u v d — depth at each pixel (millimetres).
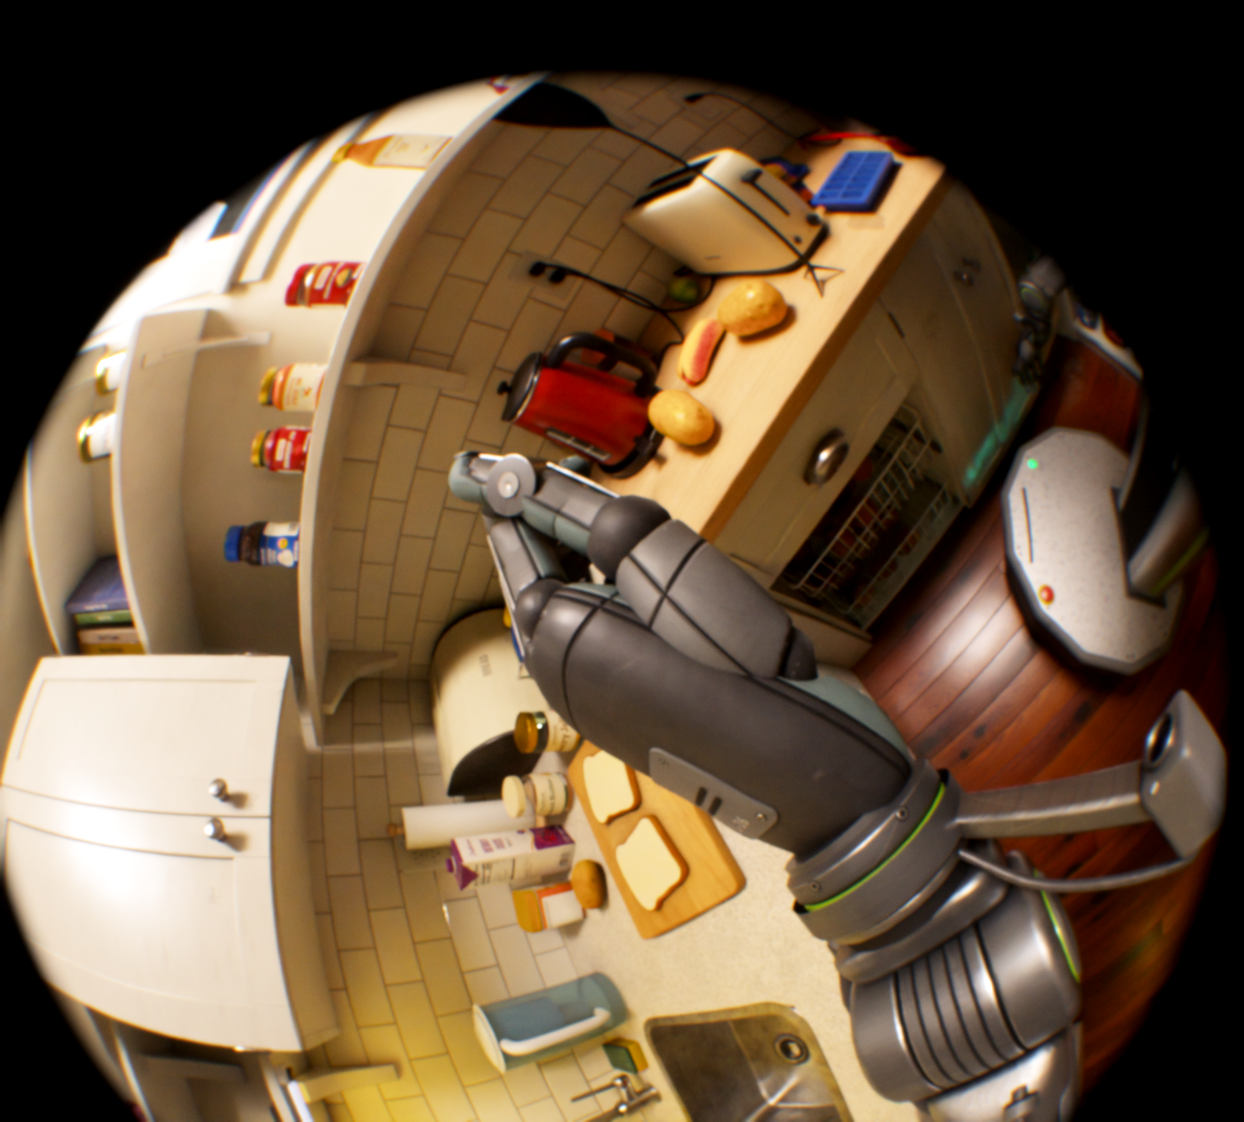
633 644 96
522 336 489
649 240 318
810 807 87
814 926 88
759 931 373
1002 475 589
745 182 130
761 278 311
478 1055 497
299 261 177
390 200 156
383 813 755
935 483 690
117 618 299
